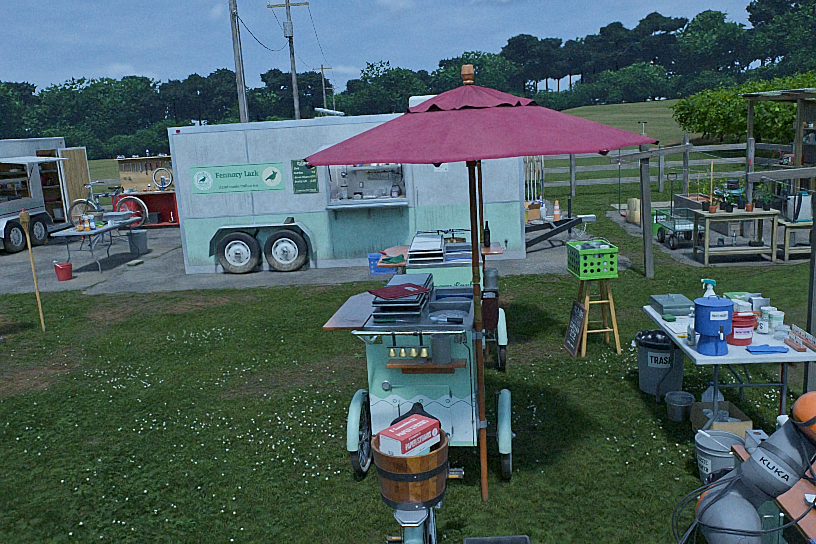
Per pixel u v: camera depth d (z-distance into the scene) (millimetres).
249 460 4859
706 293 5004
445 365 3870
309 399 5886
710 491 2187
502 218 10995
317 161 3269
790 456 2045
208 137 11034
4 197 17388
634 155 8980
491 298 4589
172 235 16111
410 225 11113
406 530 2822
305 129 10909
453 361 3909
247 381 6366
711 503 2130
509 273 10123
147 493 4483
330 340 7439
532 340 7067
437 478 2769
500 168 10838
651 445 4715
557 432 4989
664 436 4839
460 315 4256
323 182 11062
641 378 5621
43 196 17616
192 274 11461
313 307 8866
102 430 5476
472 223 3813
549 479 4328
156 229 17332
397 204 10756
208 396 6092
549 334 7225
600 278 6307
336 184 13185
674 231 10882
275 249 11162
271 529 3959
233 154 11064
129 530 4069
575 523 3880
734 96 24320
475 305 3907
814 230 4877
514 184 10874
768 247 9850
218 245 11155
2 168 17535
